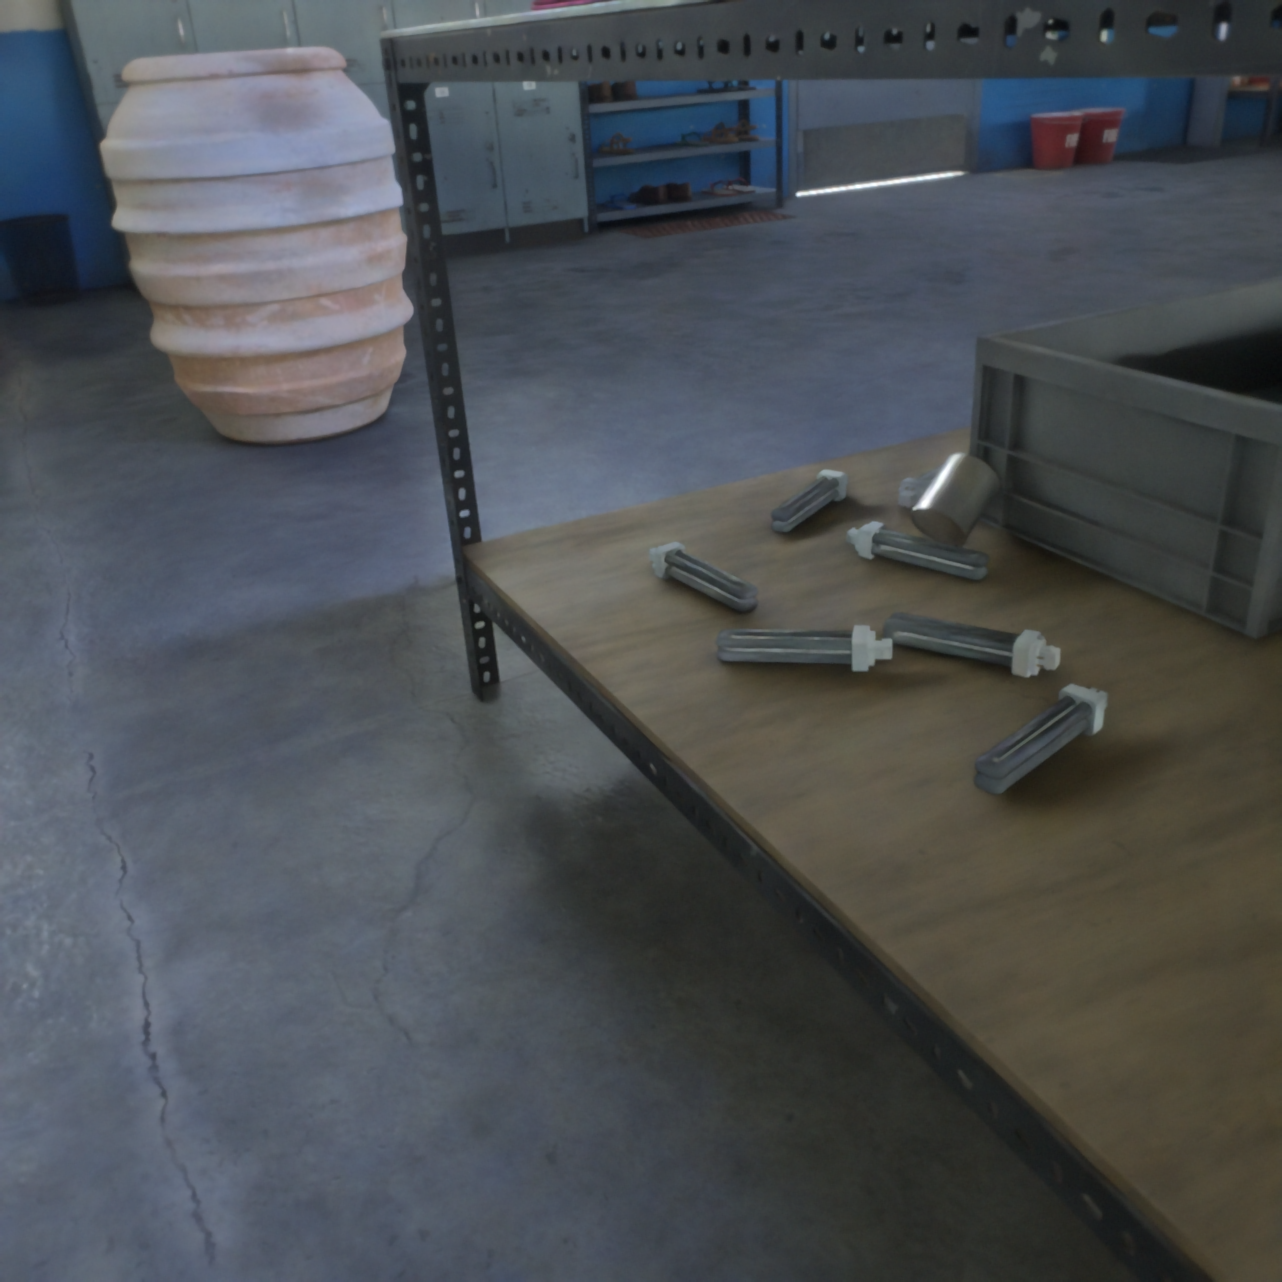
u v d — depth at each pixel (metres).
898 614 1.149
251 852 1.248
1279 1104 0.645
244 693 1.565
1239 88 6.642
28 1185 0.888
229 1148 0.907
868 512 1.466
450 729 1.450
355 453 2.489
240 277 2.301
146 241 2.334
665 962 1.061
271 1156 0.899
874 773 0.954
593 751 1.385
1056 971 0.745
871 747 0.989
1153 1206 0.597
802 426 2.470
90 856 1.258
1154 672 1.072
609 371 2.980
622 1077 0.947
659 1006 1.014
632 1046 0.975
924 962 0.759
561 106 4.739
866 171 6.032
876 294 3.632
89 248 4.580
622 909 1.130
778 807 0.920
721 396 2.712
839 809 0.913
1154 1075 0.668
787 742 1.003
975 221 4.816
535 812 1.282
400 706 1.509
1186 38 0.414
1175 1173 0.611
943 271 3.899
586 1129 0.903
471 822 1.272
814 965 1.047
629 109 5.348
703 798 0.961
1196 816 0.878
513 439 2.510
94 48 3.957
